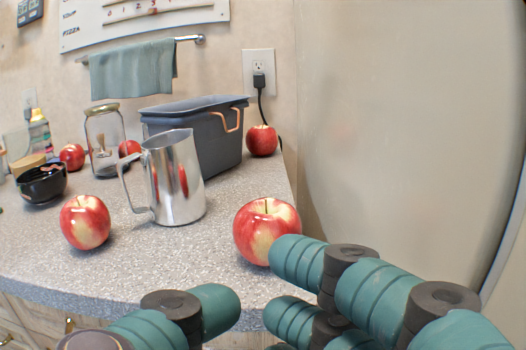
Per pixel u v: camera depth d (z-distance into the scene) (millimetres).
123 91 716
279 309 146
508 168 84
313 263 126
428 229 153
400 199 194
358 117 281
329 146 419
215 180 550
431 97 141
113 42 731
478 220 103
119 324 106
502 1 61
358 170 292
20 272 282
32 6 630
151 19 697
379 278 95
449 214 130
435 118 140
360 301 95
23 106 791
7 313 373
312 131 551
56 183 461
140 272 307
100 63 691
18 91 774
